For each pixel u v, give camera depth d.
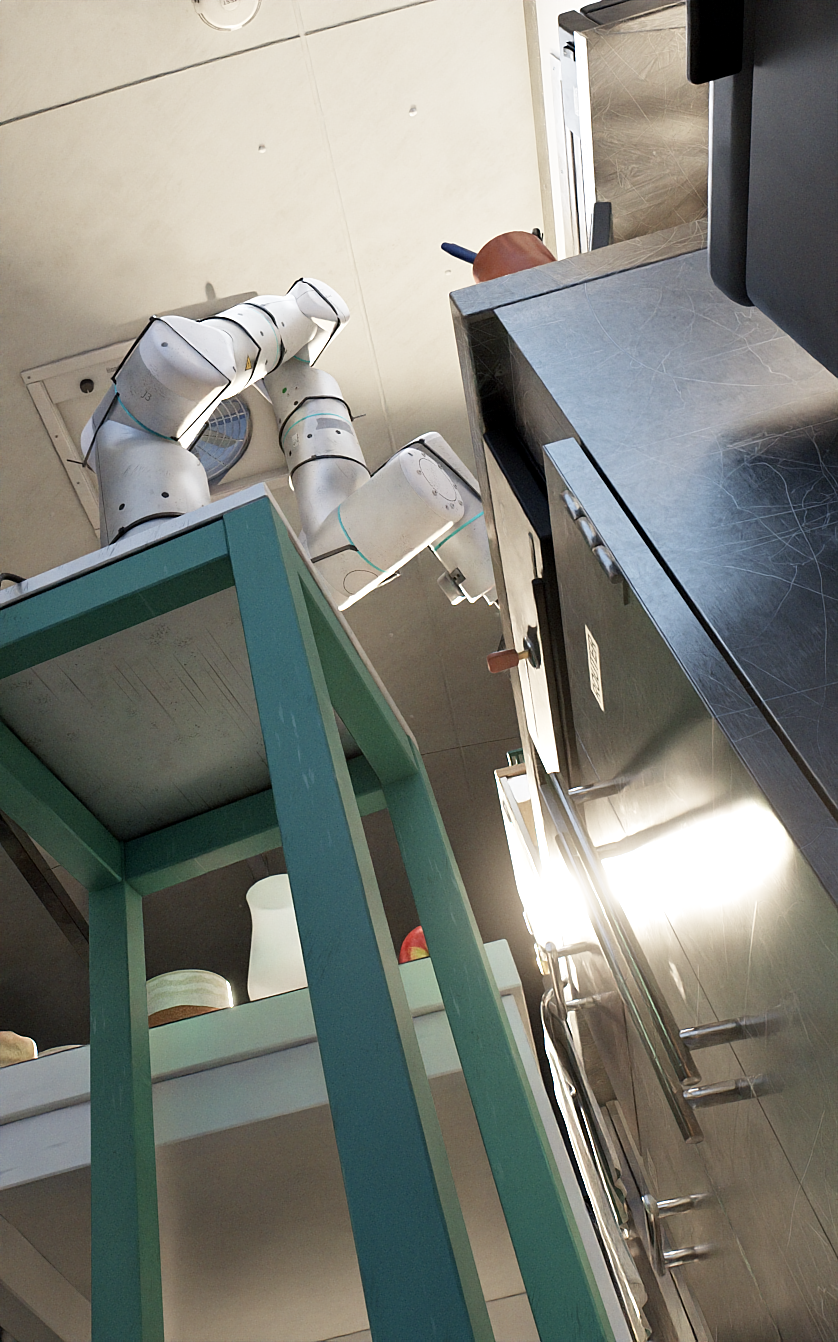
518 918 3.563
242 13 1.715
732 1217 0.708
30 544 2.369
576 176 1.758
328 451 1.253
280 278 2.061
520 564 0.739
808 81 0.413
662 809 0.551
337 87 1.840
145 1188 0.730
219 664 0.812
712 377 0.580
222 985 0.975
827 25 0.391
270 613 0.635
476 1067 0.688
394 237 2.019
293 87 1.837
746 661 0.437
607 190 1.140
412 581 2.586
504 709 2.896
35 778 0.827
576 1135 1.225
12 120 1.826
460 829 3.238
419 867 0.799
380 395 2.241
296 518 2.437
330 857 0.501
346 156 1.917
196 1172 0.956
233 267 2.039
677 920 0.594
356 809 0.546
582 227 1.802
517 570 0.758
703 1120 0.700
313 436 1.282
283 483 2.351
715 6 0.443
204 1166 0.951
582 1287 0.595
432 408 2.269
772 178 0.460
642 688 0.517
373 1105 0.418
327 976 0.461
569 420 0.582
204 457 2.468
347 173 1.937
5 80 1.785
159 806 0.907
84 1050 0.876
